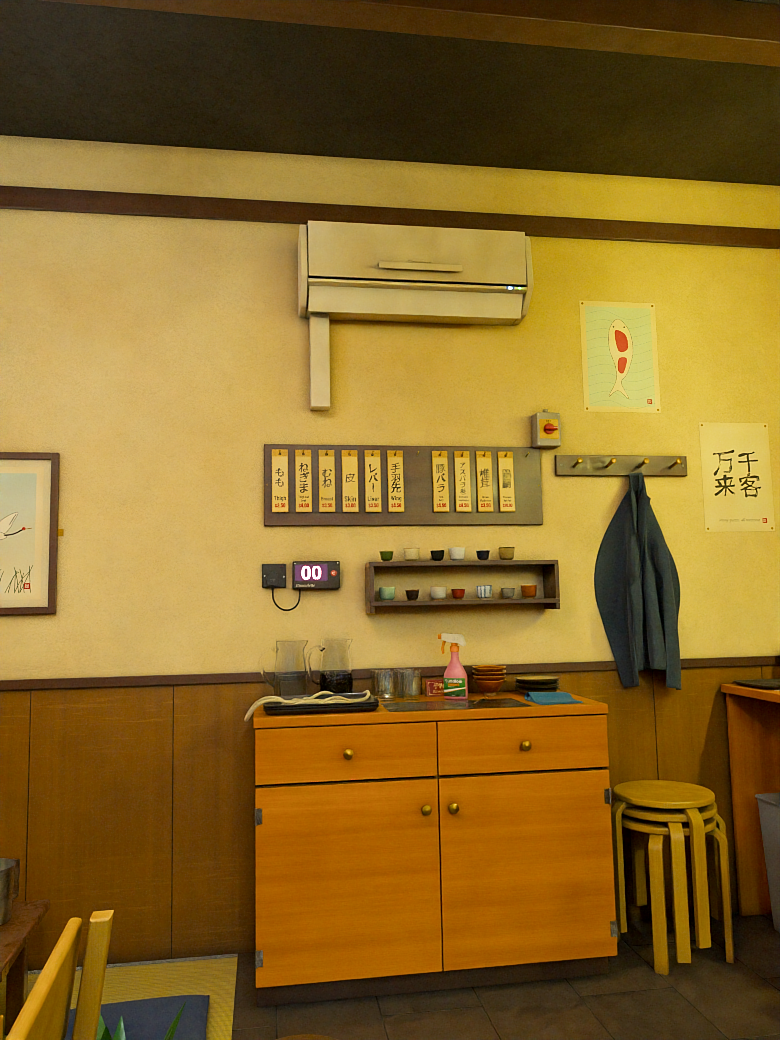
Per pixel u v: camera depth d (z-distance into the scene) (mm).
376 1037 2190
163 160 2979
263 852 2349
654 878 2559
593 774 2521
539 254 3167
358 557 2934
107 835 2708
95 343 2872
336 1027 2246
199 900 2730
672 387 3193
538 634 3006
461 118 2851
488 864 2443
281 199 3032
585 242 3202
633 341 3187
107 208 2909
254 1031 2233
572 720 2529
